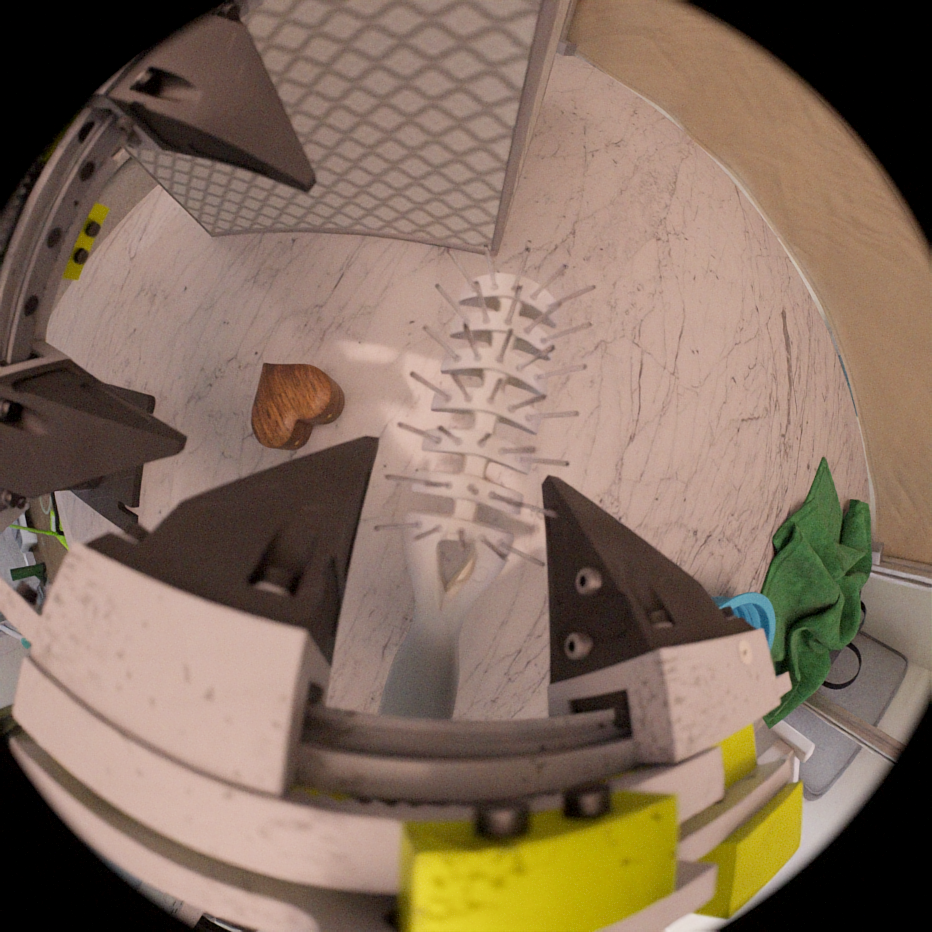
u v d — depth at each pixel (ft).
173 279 0.652
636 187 0.685
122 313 0.645
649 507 0.694
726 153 0.622
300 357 0.669
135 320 0.649
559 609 0.249
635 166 0.684
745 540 0.706
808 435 0.712
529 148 0.675
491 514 0.685
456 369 0.338
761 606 0.534
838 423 0.720
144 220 0.637
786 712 0.576
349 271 0.669
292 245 0.663
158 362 0.656
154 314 0.652
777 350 0.704
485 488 0.325
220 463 0.667
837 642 0.478
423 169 0.427
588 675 0.186
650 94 0.645
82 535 0.649
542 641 0.692
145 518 0.660
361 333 0.672
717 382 0.697
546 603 0.690
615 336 0.687
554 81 0.672
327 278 0.668
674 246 0.690
